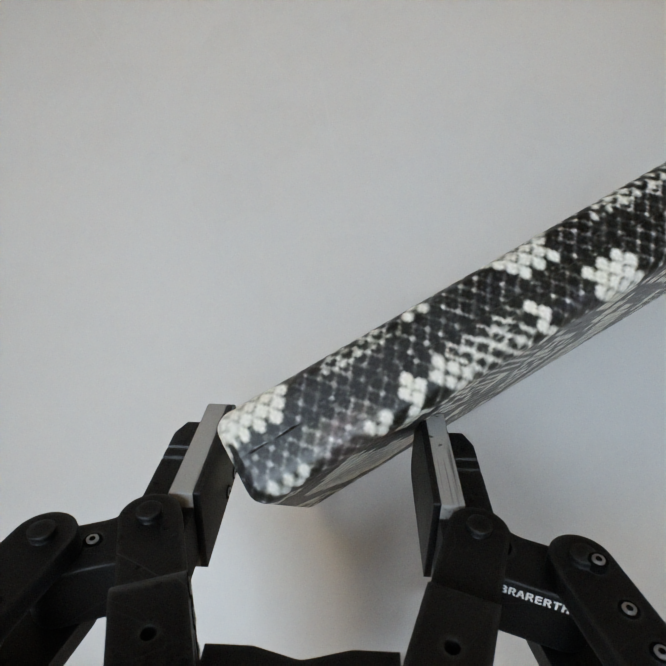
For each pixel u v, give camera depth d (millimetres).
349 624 209
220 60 293
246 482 124
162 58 296
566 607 98
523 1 294
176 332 249
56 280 260
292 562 217
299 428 126
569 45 284
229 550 220
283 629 210
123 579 95
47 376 246
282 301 250
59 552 99
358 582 214
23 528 104
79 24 306
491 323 130
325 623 210
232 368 242
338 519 221
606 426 226
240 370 242
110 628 81
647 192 138
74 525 105
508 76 280
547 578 103
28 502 230
